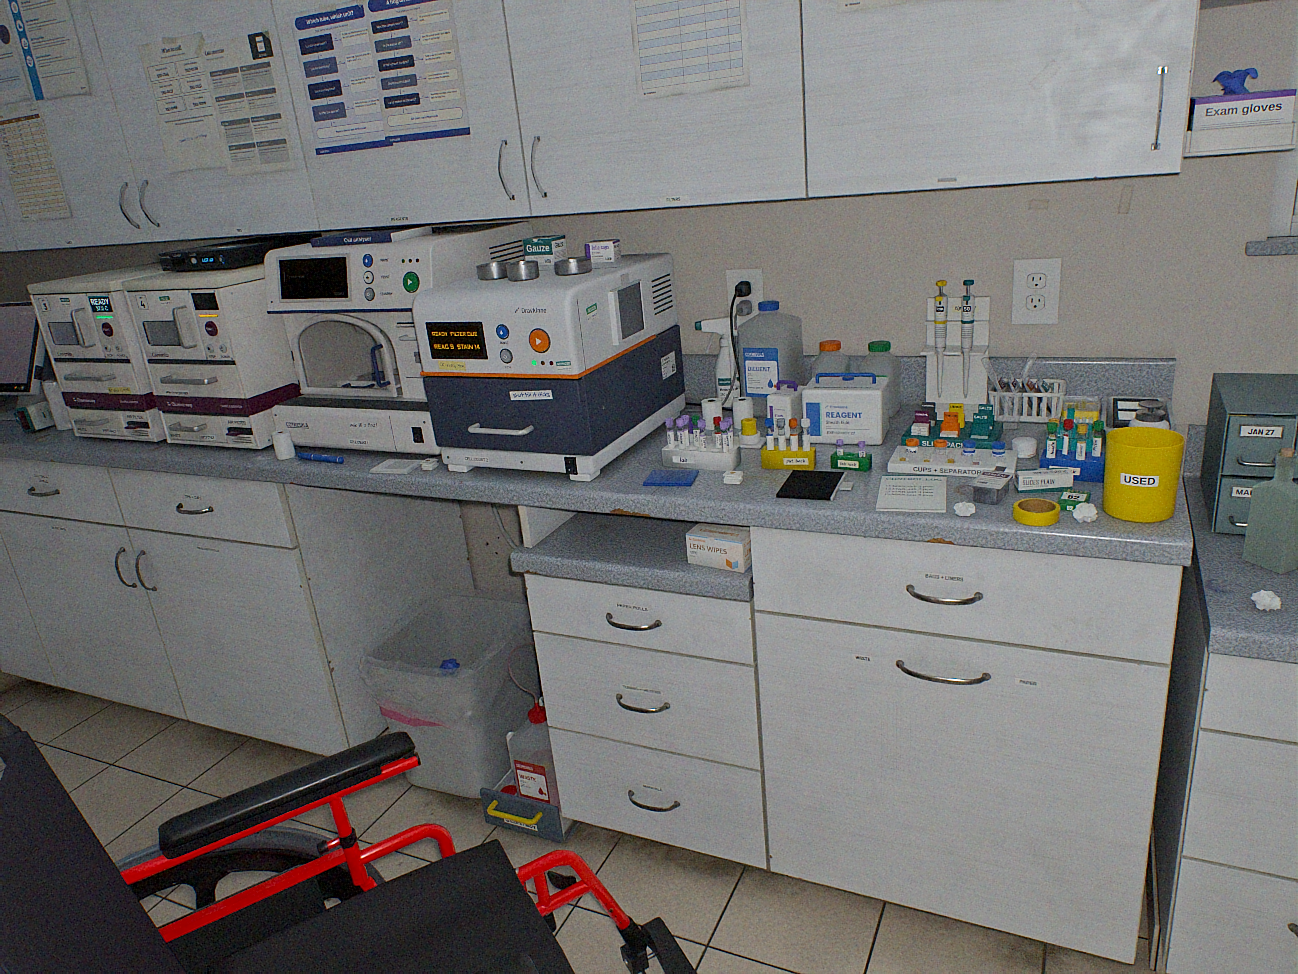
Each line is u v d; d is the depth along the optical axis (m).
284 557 2.114
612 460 1.800
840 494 1.523
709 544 1.639
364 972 1.298
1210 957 1.483
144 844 2.248
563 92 1.726
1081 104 1.384
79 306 2.174
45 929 0.980
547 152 1.783
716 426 1.820
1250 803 1.366
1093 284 1.754
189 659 2.431
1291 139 1.326
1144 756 1.409
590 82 1.696
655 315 1.872
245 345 2.028
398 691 2.211
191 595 2.323
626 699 1.821
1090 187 1.699
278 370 2.115
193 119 2.129
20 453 2.377
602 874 2.011
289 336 2.085
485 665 2.174
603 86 1.689
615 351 1.727
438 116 1.852
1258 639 1.255
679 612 1.689
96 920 1.119
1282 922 1.411
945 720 1.534
